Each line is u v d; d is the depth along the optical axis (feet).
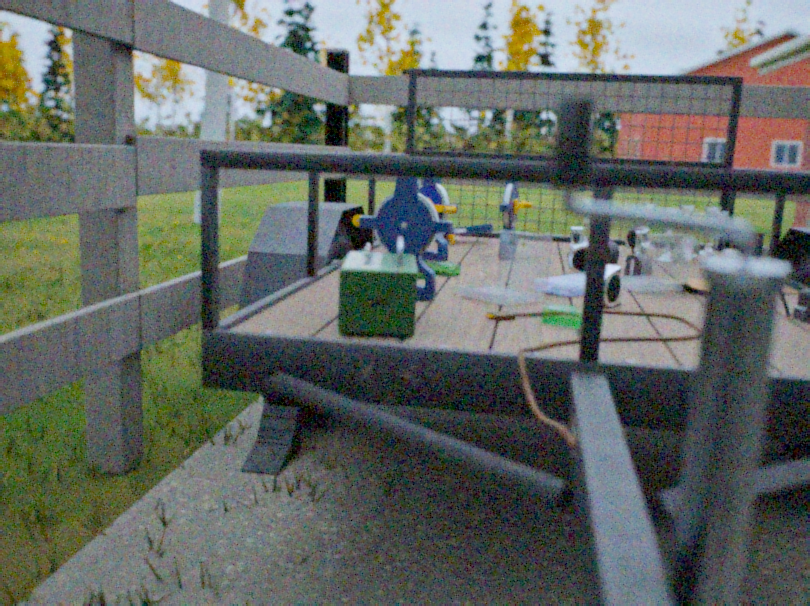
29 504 5.429
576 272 6.883
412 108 9.651
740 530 1.916
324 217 6.895
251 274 6.578
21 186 4.617
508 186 7.685
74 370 5.300
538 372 3.835
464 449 2.917
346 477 6.347
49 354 5.008
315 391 3.749
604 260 3.684
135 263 6.179
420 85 12.030
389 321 4.239
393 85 12.098
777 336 4.715
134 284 6.187
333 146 12.511
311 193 5.830
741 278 1.784
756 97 11.271
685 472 1.971
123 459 6.231
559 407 3.849
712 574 1.931
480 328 4.595
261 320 4.565
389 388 3.978
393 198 5.290
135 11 5.749
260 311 4.796
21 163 4.602
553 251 8.582
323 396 3.682
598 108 11.659
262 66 8.416
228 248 19.418
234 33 7.599
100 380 6.129
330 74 11.114
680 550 1.988
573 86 11.661
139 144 5.946
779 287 1.792
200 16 6.829
